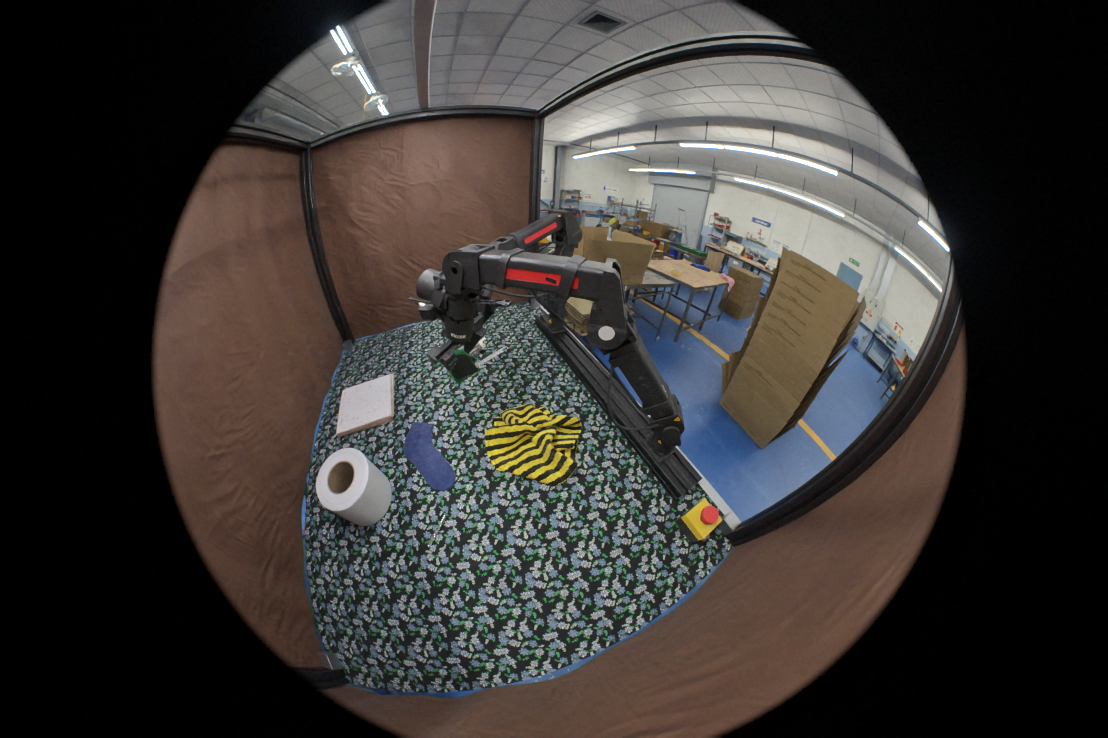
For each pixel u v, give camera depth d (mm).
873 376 2326
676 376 1908
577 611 275
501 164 734
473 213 826
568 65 1693
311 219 453
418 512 395
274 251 305
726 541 358
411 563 304
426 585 277
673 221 8807
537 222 615
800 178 2894
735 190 5705
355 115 1707
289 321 417
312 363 535
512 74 1946
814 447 1240
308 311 536
